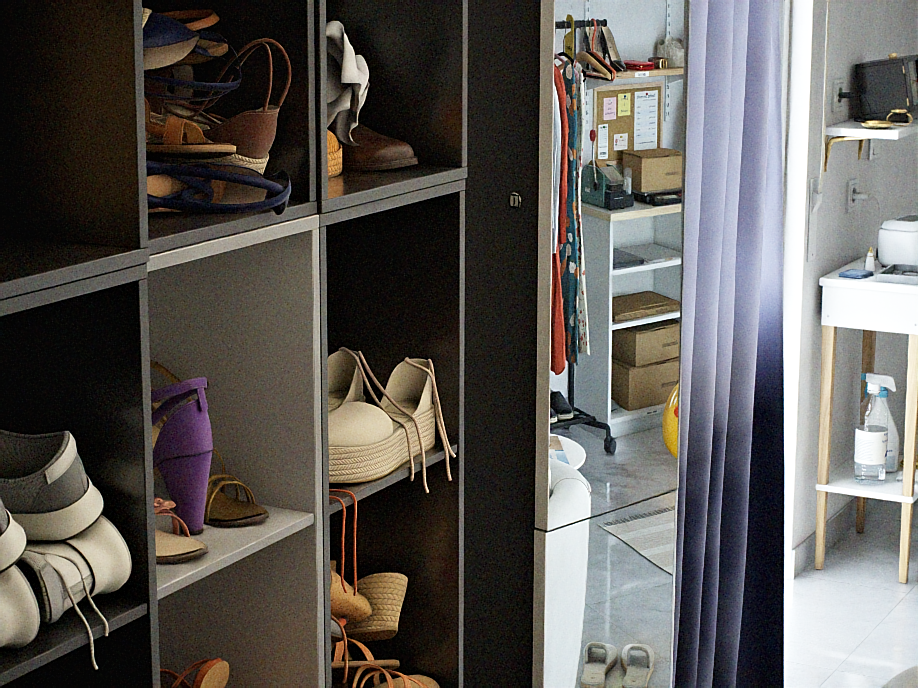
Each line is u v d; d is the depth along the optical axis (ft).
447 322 8.504
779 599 12.262
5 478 6.526
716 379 11.328
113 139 6.267
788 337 16.938
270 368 7.570
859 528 18.605
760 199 11.435
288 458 7.609
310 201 7.357
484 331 9.540
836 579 17.335
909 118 17.190
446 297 8.484
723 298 11.240
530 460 9.455
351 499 7.843
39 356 6.581
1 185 6.523
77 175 6.363
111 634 6.659
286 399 7.562
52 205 6.435
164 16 7.084
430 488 8.702
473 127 9.387
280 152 7.366
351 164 8.206
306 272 7.410
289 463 7.611
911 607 16.635
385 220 8.557
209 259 7.612
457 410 8.562
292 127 7.321
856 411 18.614
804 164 16.583
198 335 7.704
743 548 11.823
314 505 7.592
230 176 6.912
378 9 8.380
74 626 6.335
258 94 7.365
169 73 7.266
